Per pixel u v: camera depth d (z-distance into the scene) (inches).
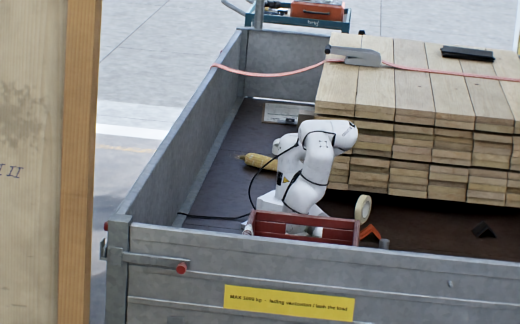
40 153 78.98
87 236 79.89
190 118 151.84
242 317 111.74
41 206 80.00
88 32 75.61
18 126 78.63
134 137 273.53
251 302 111.09
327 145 133.96
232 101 201.26
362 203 149.58
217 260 110.43
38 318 82.32
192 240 110.02
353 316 110.62
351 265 109.28
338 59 175.02
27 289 81.80
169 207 141.60
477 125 150.41
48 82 77.60
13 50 77.24
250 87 208.39
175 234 110.02
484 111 152.97
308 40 205.14
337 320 110.74
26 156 79.14
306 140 135.34
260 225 132.61
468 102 157.00
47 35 76.74
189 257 110.63
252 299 110.99
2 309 82.43
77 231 79.38
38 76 77.55
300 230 138.10
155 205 130.96
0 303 82.32
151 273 111.45
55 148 78.78
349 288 109.84
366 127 151.85
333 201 158.48
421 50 188.23
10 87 77.95
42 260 81.08
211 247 110.02
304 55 205.92
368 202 151.68
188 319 112.35
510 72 177.99
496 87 167.19
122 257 110.73
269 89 208.15
